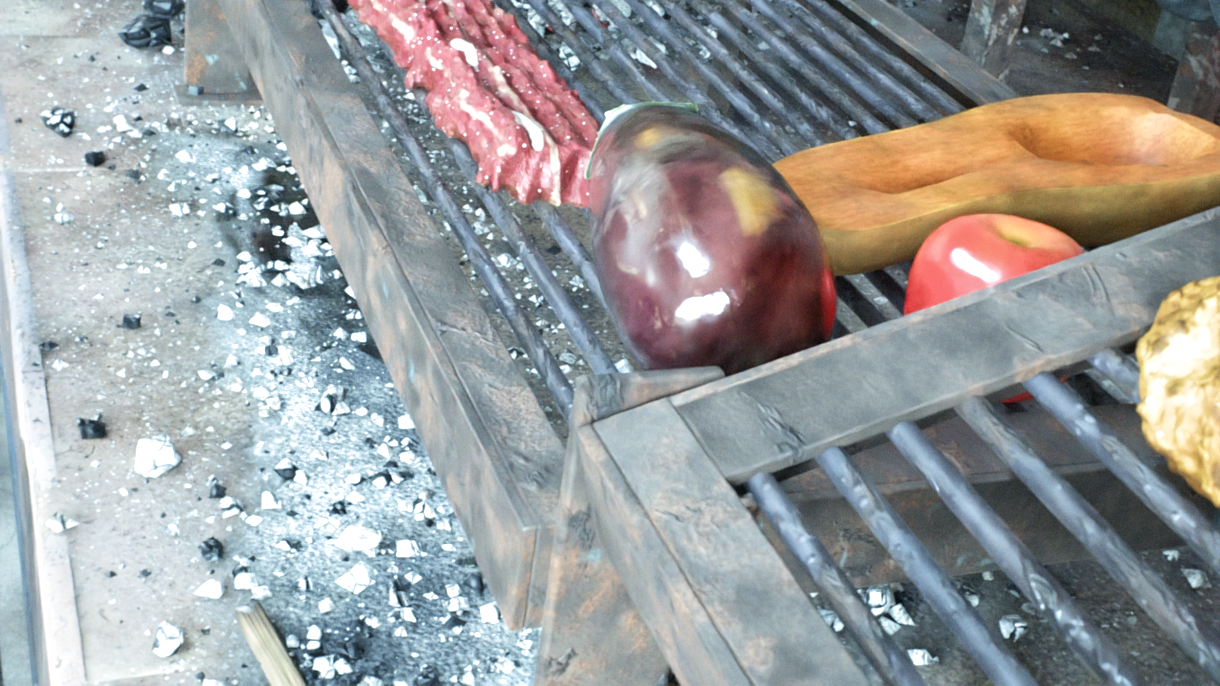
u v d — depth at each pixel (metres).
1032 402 0.964
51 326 0.887
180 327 0.904
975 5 1.322
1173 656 0.774
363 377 0.877
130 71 1.207
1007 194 0.705
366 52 1.290
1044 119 0.789
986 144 0.756
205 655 0.680
